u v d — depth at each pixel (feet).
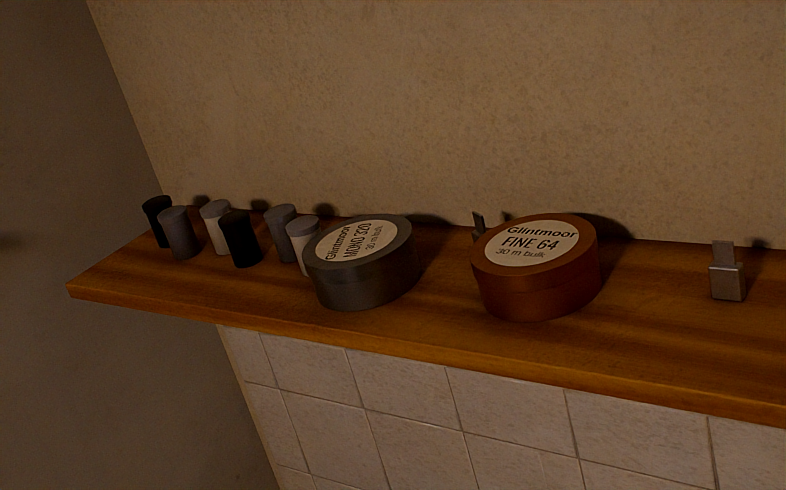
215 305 3.222
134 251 3.824
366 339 2.817
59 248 3.837
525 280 2.570
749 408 2.155
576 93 2.774
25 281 3.735
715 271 2.473
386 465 4.249
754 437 3.013
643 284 2.668
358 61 3.185
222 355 4.555
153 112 3.957
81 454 3.997
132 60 3.863
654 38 2.557
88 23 3.858
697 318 2.464
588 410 3.365
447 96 3.046
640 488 3.414
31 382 3.792
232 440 4.651
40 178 3.749
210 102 3.720
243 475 4.728
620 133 2.758
